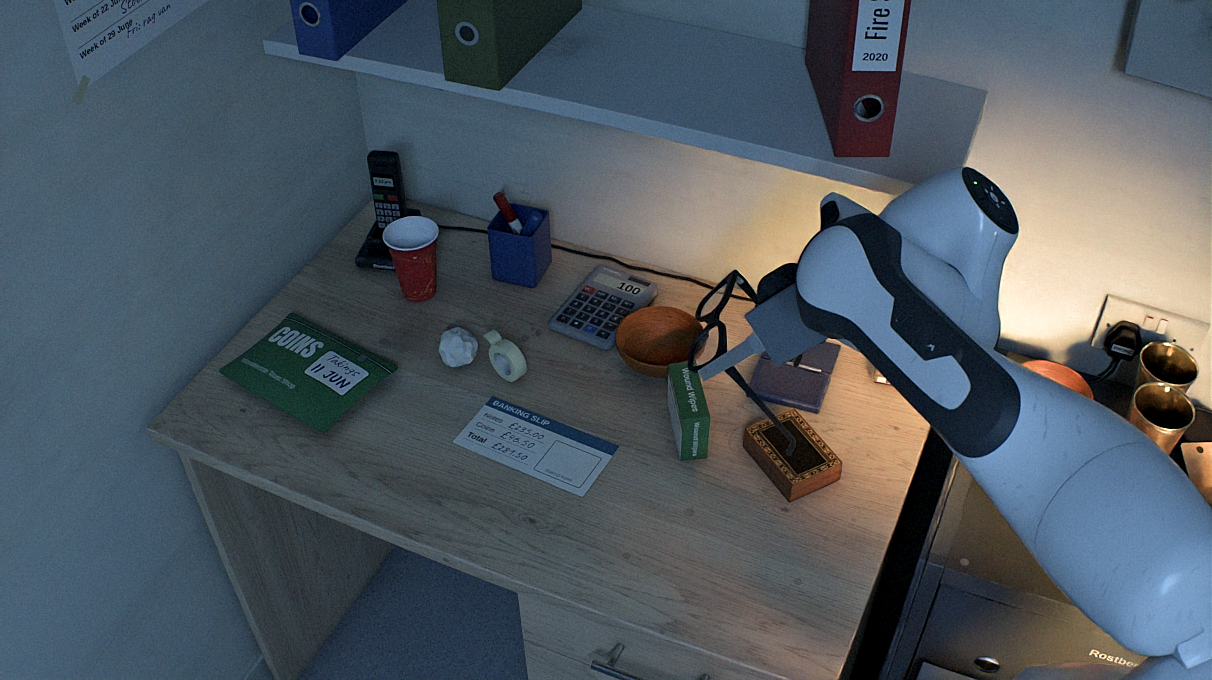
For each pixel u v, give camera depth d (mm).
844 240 848
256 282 1683
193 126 1456
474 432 1488
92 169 1307
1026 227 1418
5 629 1343
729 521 1369
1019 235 1430
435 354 1603
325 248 1792
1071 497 659
